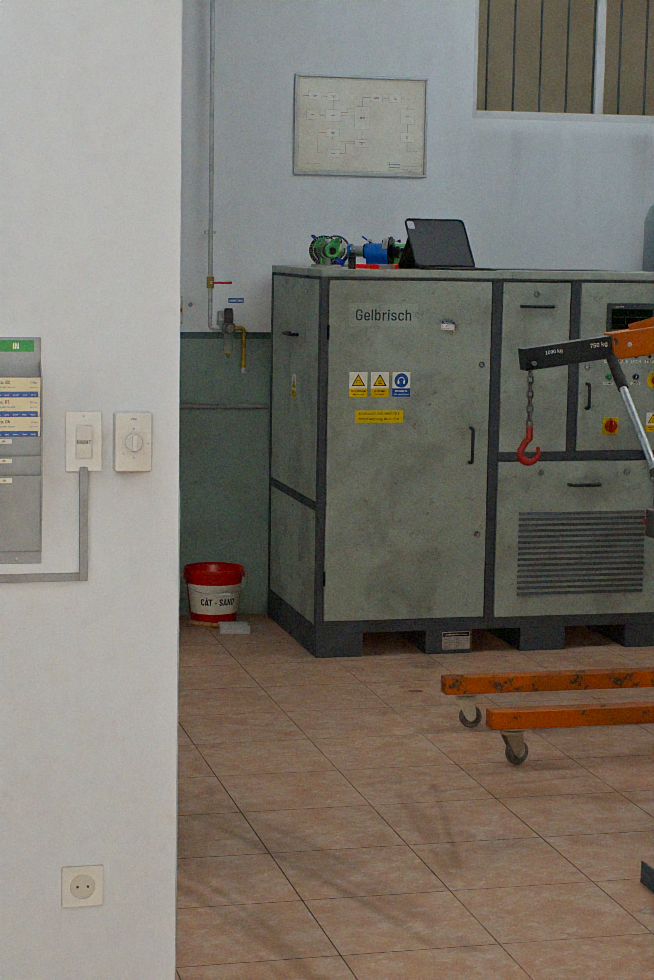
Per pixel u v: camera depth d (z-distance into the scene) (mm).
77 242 3807
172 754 3983
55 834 3947
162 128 3818
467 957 4718
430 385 8002
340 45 8727
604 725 7002
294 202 8767
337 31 8716
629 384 8208
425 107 8844
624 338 6594
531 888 5228
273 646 8254
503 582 8187
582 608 8286
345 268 8083
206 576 8595
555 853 5529
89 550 3890
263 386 8840
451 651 8171
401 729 6894
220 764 6398
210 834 5650
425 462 8039
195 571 8608
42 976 3978
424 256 8182
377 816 5852
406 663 7967
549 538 8211
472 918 4989
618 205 9133
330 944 4789
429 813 5892
